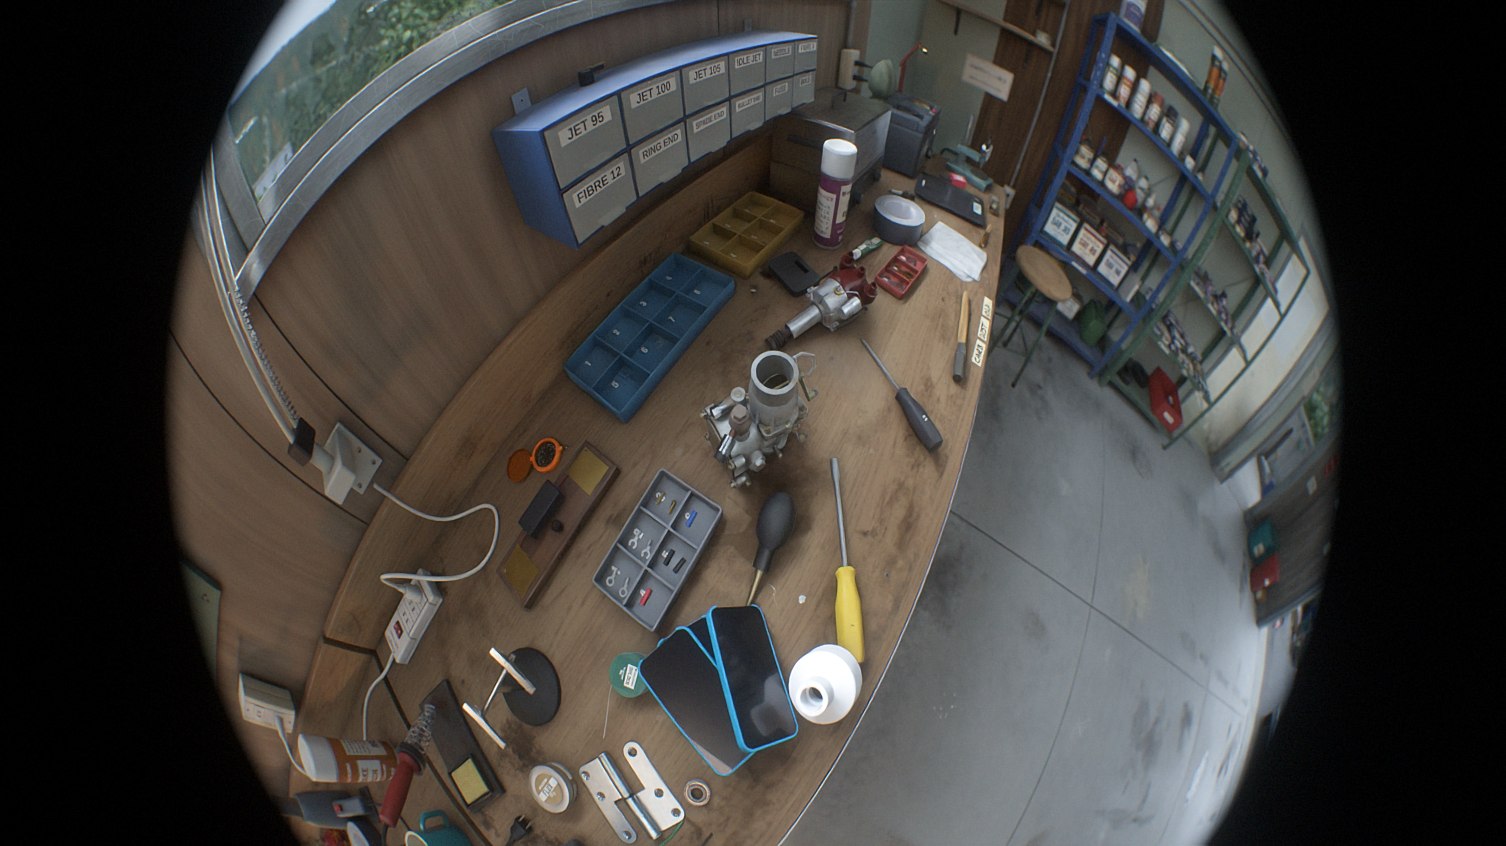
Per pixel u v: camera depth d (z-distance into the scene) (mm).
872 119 617
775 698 316
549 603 388
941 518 445
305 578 178
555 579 404
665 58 364
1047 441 1473
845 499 462
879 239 732
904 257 702
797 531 443
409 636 310
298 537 172
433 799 203
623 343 583
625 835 249
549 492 424
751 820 271
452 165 261
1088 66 823
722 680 306
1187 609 862
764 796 287
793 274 644
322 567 212
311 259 140
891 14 957
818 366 564
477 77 225
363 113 142
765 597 404
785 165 707
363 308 227
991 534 1272
